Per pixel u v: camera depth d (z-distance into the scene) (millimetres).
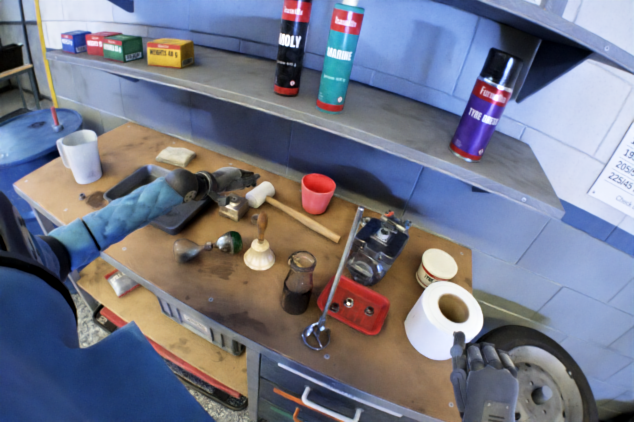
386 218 776
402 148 520
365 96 701
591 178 683
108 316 1277
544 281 917
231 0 798
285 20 509
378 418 676
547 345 860
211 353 1090
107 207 469
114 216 468
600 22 482
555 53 473
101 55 716
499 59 410
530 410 707
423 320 615
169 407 113
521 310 1023
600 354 974
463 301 646
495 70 422
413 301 759
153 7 893
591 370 1039
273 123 996
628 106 544
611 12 457
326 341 637
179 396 118
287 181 1075
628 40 468
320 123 553
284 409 918
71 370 107
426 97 767
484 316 1110
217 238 812
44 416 60
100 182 898
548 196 486
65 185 854
